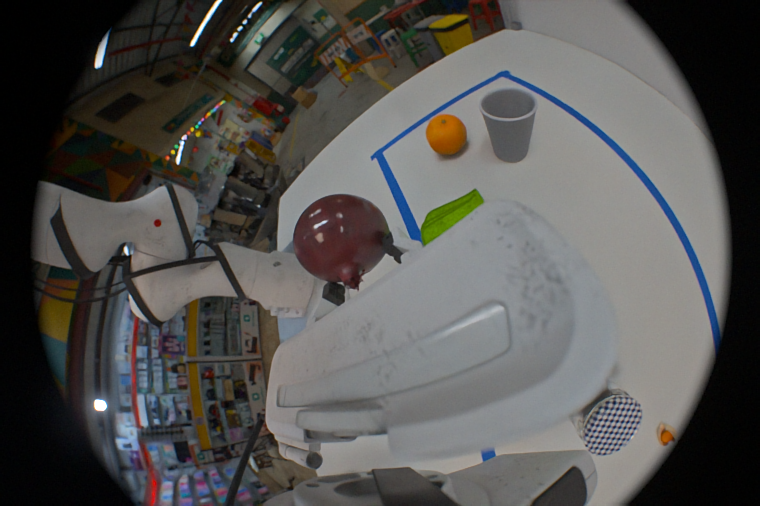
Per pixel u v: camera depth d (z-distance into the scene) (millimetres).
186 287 202
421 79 416
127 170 895
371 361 64
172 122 1558
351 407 53
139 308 130
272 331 1953
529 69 221
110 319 984
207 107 2351
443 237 73
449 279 59
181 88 1686
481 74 296
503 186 237
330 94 3200
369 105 1968
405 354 56
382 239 127
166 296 172
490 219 59
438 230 271
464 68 331
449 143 258
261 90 4229
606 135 130
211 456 840
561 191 182
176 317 2251
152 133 1222
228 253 273
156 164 1318
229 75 3181
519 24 216
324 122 2690
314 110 3428
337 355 75
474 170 271
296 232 117
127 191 952
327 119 2658
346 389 63
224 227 1332
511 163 234
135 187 1064
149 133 1171
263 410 1589
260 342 2128
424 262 72
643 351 67
